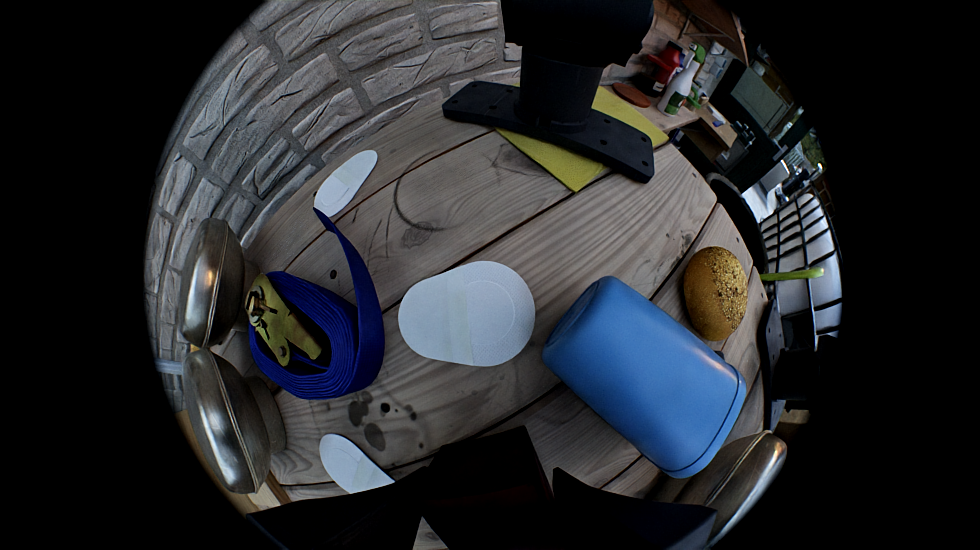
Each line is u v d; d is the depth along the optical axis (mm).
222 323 68
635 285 116
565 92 104
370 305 98
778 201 1459
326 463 79
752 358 86
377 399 101
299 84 103
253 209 166
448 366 107
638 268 120
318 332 83
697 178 146
